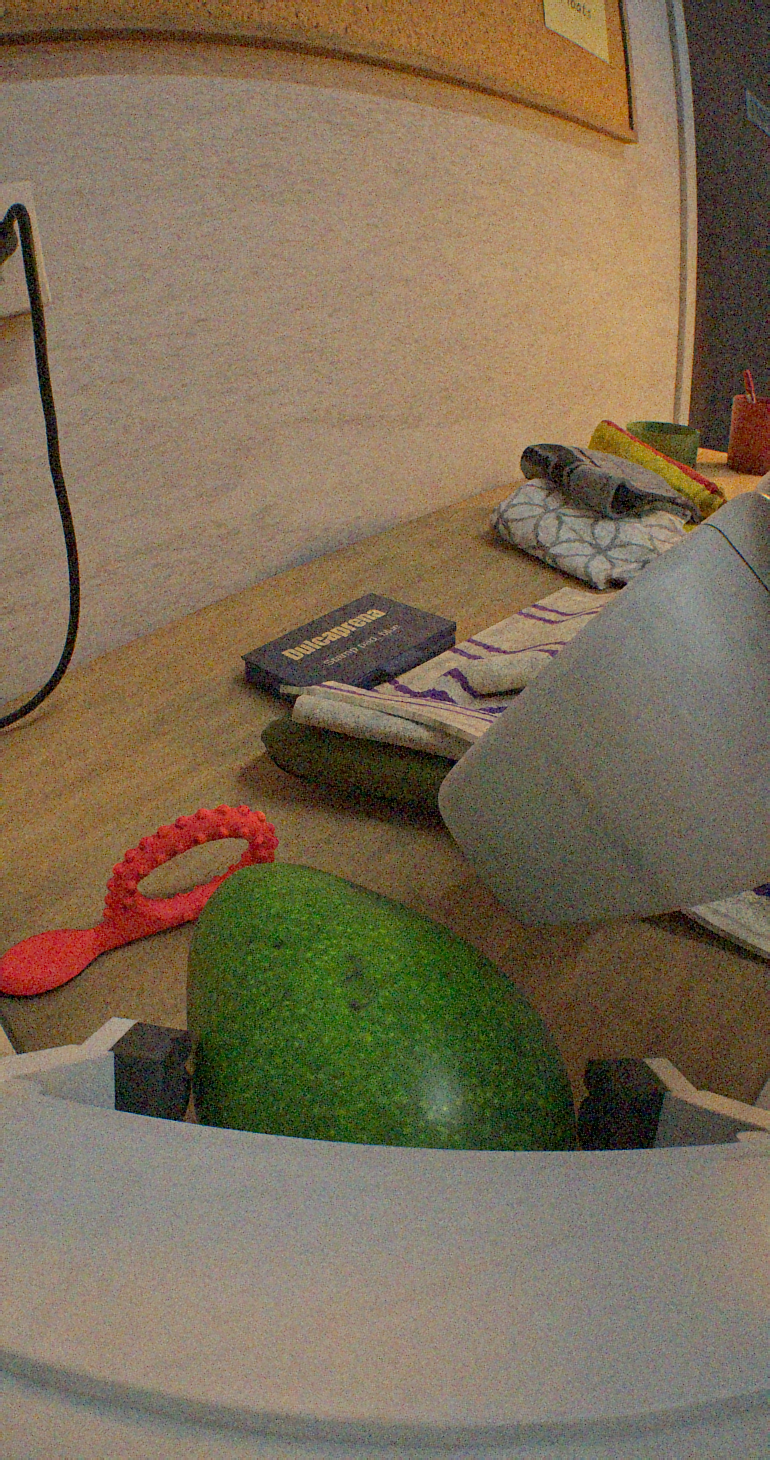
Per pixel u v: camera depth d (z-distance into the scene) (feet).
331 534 2.012
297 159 1.357
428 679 1.316
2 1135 0.183
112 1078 0.320
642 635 0.302
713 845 0.303
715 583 0.312
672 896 0.329
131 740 1.264
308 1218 0.167
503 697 1.244
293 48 1.135
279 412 1.698
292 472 1.814
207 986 0.390
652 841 0.324
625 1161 0.202
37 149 0.961
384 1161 0.202
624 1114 0.315
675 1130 0.302
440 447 2.184
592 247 2.288
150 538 1.597
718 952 0.773
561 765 0.347
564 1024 0.726
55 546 1.429
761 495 0.358
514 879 0.425
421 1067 0.310
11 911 0.930
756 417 2.333
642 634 0.302
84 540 1.475
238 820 0.830
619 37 1.741
